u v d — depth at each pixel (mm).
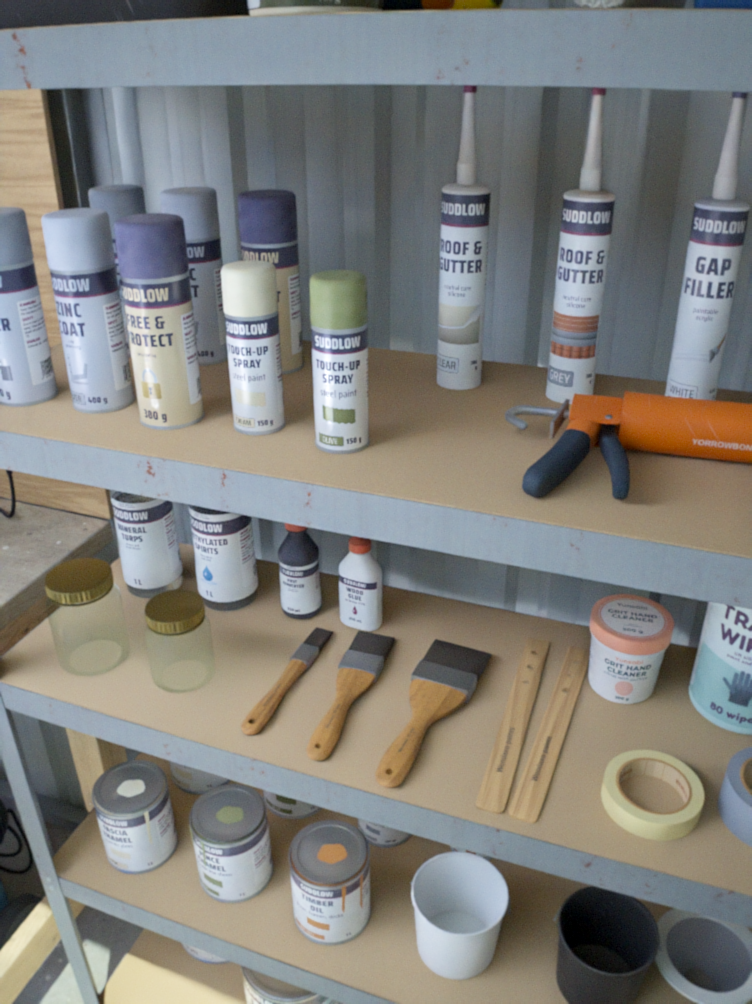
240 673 1039
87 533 1316
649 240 926
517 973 1068
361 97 967
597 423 742
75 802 1911
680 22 473
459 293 866
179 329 783
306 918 1095
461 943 1013
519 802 849
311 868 1071
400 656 1068
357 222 1038
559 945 1019
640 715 966
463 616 1144
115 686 1016
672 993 1037
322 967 1078
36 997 1518
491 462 750
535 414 789
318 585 1133
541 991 1045
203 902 1165
